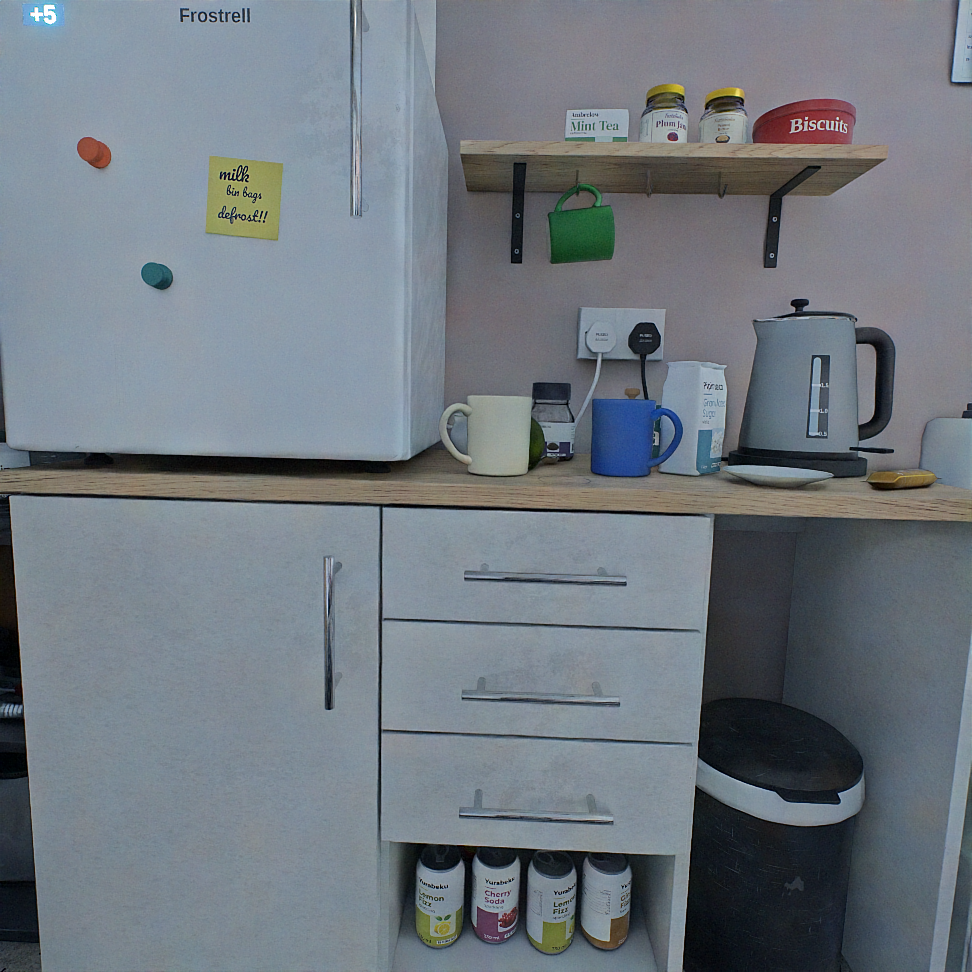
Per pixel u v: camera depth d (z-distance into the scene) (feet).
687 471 2.688
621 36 3.515
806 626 3.605
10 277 2.218
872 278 3.624
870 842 2.932
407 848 3.062
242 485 2.300
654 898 2.794
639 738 2.370
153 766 2.459
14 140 2.160
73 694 2.434
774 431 2.863
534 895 2.737
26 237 2.199
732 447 3.772
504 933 2.782
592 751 2.384
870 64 3.486
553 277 3.689
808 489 2.356
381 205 2.141
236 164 2.139
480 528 2.294
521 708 2.373
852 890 3.068
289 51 2.091
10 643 4.009
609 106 3.562
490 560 2.307
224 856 2.496
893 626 2.807
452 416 3.812
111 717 2.440
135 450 2.284
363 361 2.209
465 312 3.733
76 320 2.228
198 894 2.521
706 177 3.330
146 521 2.337
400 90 2.099
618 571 2.294
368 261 2.166
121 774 2.468
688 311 3.684
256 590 2.355
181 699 2.420
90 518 2.344
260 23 2.084
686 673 2.332
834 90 3.509
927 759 2.560
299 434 2.249
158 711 2.430
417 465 2.851
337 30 2.078
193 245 2.181
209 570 2.352
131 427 2.269
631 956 2.763
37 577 2.380
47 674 2.428
